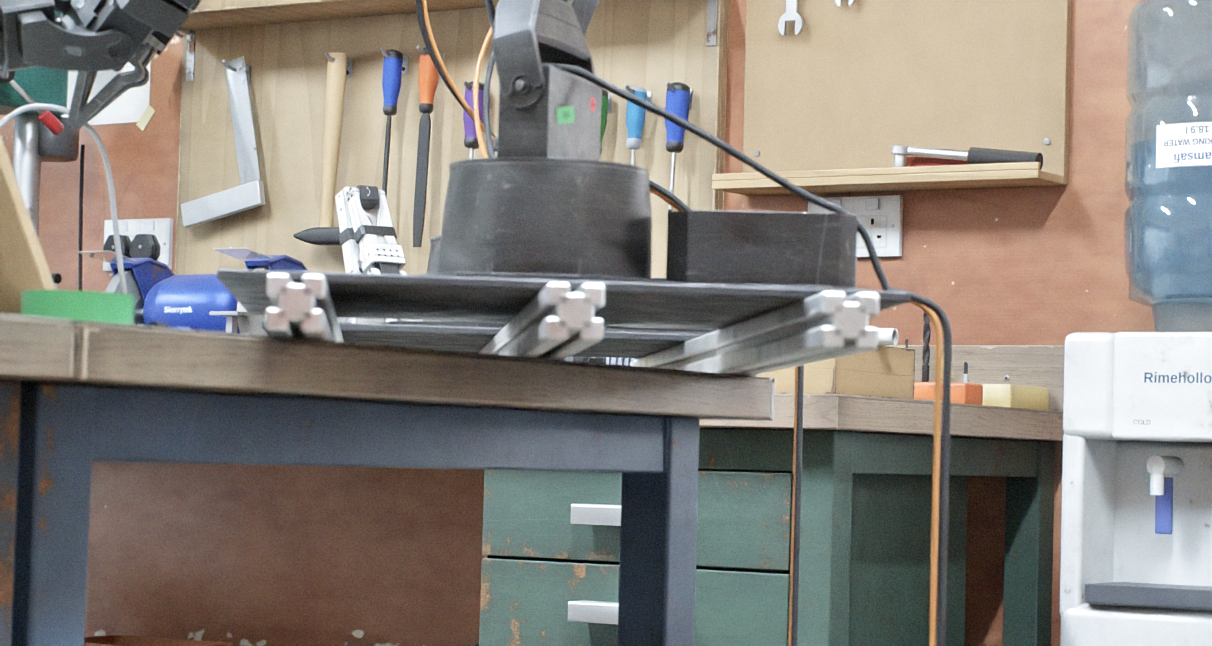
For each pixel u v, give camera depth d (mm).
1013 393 3562
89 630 4607
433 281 1486
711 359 1908
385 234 3760
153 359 1381
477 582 4183
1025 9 3729
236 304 4258
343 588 4322
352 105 4329
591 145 1707
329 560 4340
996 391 3567
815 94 3897
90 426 1385
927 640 3452
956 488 3525
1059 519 3675
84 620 1382
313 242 4289
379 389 1539
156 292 4319
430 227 4233
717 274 1632
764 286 1616
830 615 3126
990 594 3723
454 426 1658
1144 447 3364
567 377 1701
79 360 1338
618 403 1751
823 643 3127
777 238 1631
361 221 3754
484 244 1628
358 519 4313
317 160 4361
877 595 3335
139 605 4550
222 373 1426
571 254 1618
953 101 3779
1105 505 3355
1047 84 3705
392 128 4284
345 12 4284
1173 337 3236
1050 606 3653
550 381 1685
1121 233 3651
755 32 3956
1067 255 3691
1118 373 3271
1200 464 3324
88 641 4347
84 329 1339
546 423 1742
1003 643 3640
